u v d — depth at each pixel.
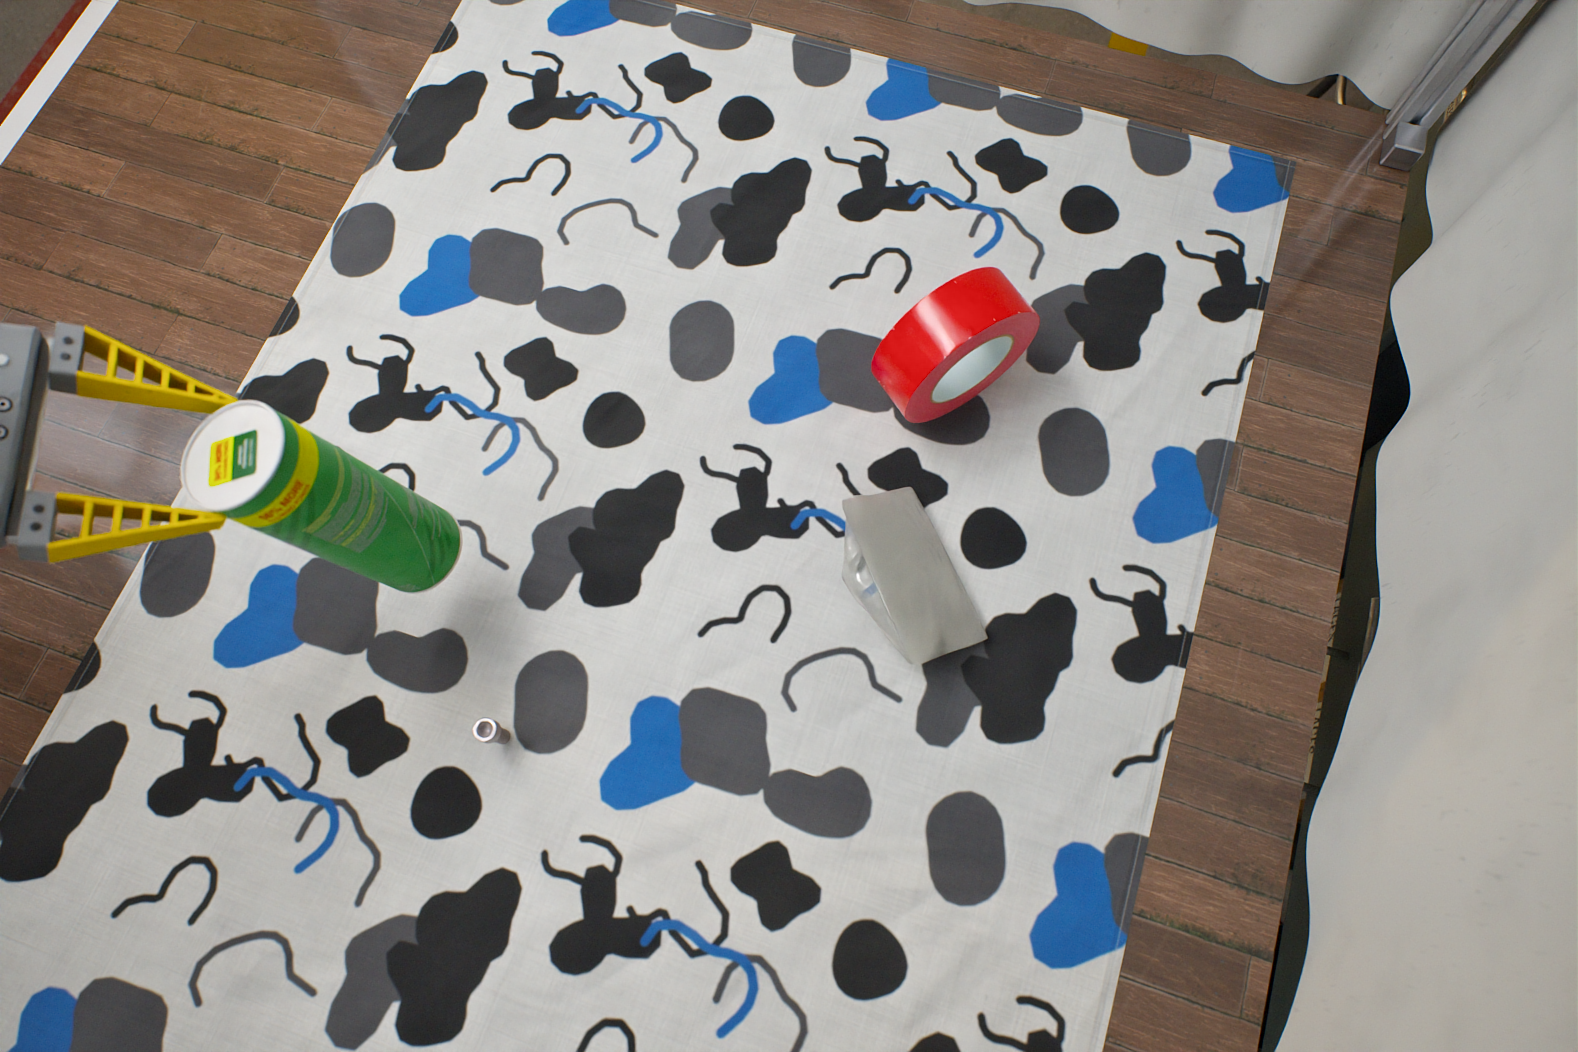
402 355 0.864
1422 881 0.583
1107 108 0.936
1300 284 0.870
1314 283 0.871
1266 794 0.732
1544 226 0.686
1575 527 0.569
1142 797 0.732
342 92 0.960
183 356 0.869
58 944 0.714
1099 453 0.821
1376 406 1.166
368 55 0.974
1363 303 0.863
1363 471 1.146
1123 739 0.746
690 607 0.786
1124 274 0.876
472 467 0.828
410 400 0.850
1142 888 0.713
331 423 0.844
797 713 0.757
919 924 0.707
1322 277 0.872
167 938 0.714
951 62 0.957
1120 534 0.798
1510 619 0.589
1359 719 0.725
